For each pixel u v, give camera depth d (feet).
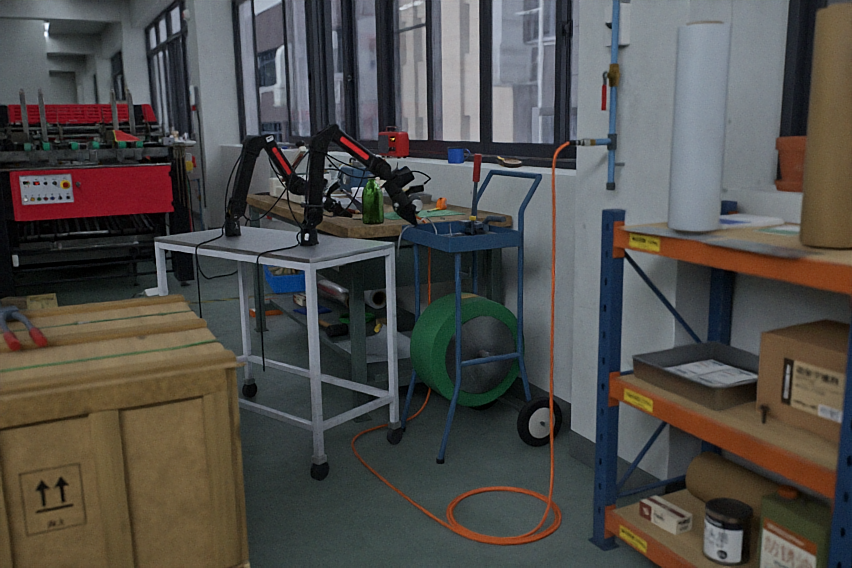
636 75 7.850
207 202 28.998
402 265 10.848
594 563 7.238
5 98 50.399
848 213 5.349
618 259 6.953
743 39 7.498
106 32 63.144
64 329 7.251
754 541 6.821
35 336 6.545
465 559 7.342
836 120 5.263
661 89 7.559
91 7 47.382
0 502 5.575
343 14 18.313
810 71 7.680
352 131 18.850
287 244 9.518
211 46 27.884
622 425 8.616
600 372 7.242
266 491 8.773
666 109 7.527
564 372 10.452
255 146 10.174
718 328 7.677
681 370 7.106
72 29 65.418
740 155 7.740
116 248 20.141
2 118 22.128
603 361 7.284
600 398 7.282
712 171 6.210
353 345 10.605
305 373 10.857
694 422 6.230
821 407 5.714
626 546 7.516
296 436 10.304
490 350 9.734
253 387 11.800
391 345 9.721
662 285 7.825
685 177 6.260
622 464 8.660
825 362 5.652
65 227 21.490
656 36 7.546
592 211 8.703
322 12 20.266
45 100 51.410
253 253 9.058
